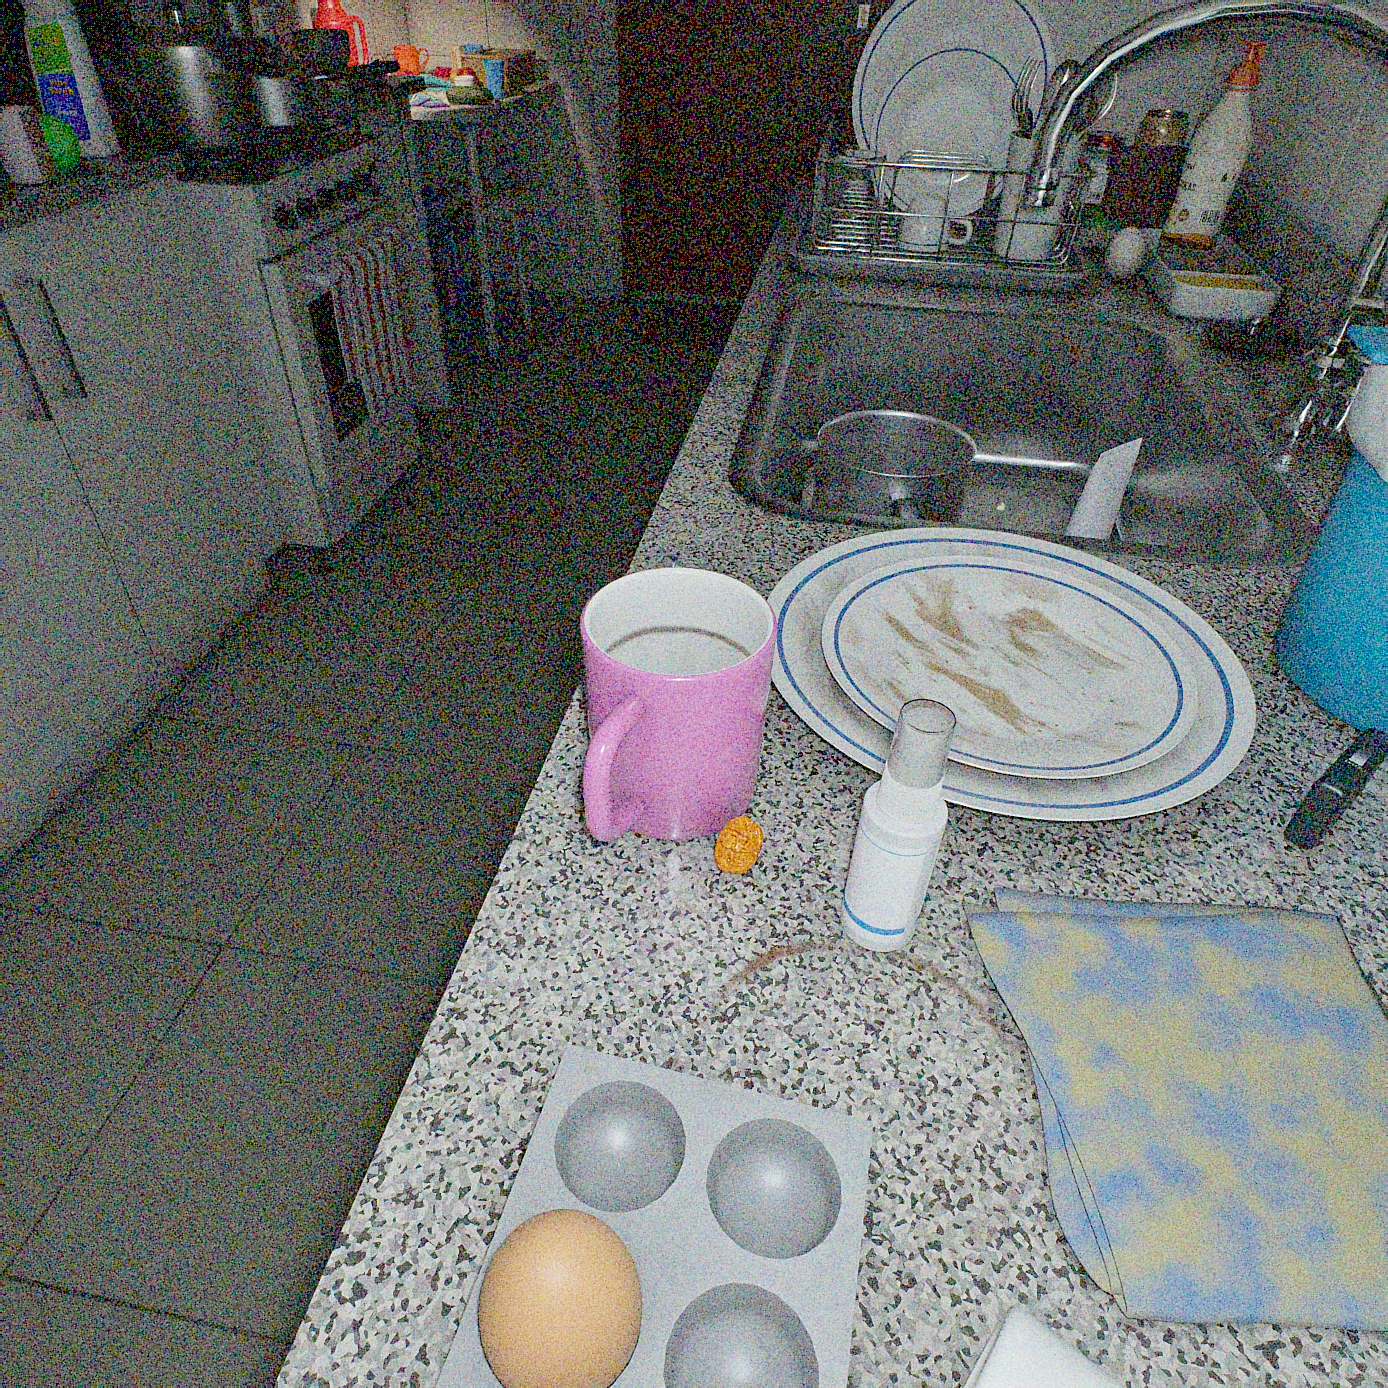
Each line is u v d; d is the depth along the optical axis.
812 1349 0.248
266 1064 1.256
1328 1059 0.332
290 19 2.685
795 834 0.417
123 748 1.722
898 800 0.324
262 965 1.373
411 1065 1.259
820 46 3.161
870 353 1.028
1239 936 0.370
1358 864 0.411
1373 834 0.425
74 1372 0.987
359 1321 0.269
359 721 1.795
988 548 0.578
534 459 2.680
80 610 1.517
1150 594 0.538
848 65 3.180
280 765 1.697
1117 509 0.802
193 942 1.402
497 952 0.366
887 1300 0.276
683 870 0.400
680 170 3.473
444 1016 0.345
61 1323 1.021
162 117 1.632
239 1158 1.160
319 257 1.852
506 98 2.986
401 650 1.970
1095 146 1.333
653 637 0.427
